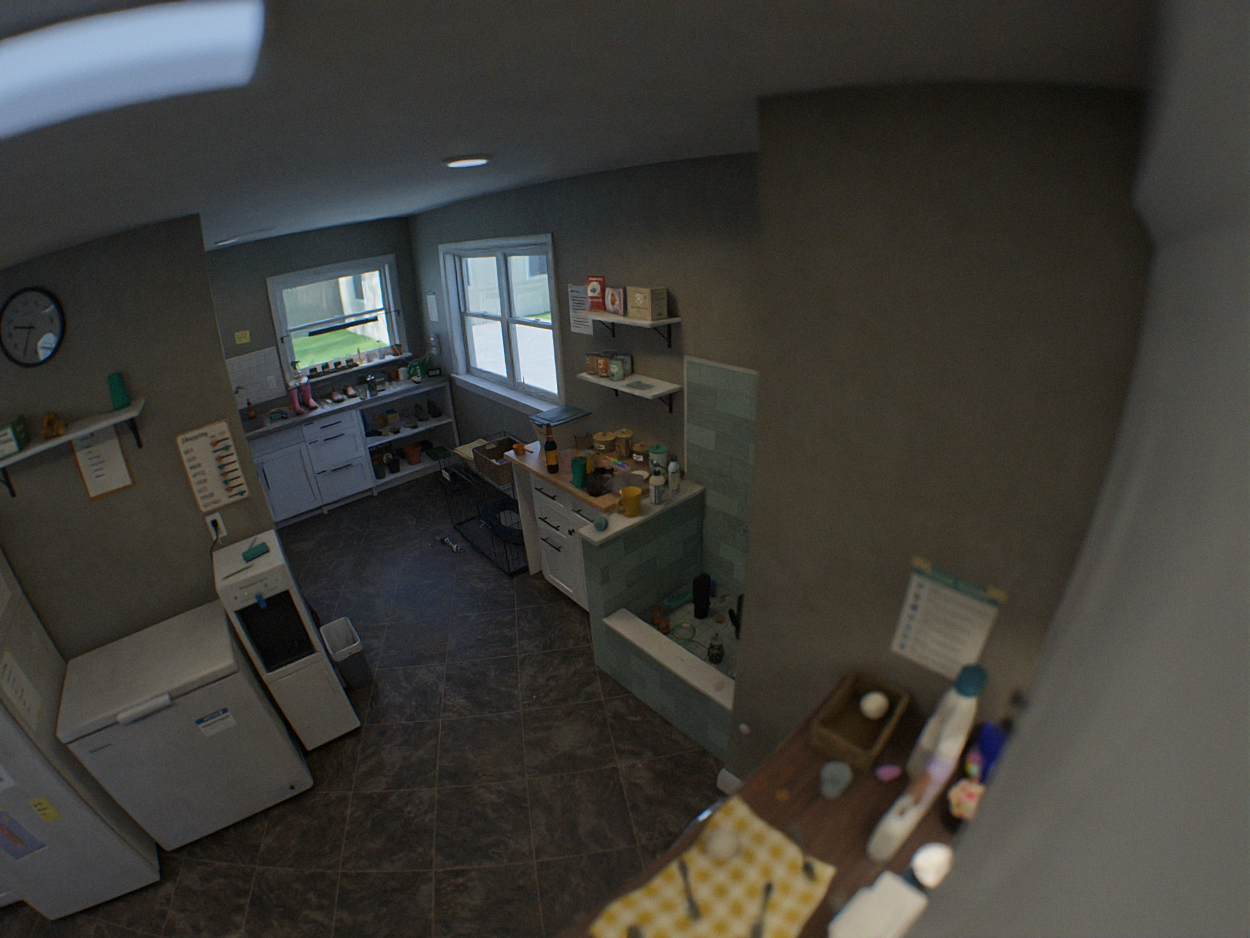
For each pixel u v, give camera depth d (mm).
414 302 4933
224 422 1857
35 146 399
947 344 931
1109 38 379
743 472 2511
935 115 780
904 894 685
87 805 1099
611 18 579
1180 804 84
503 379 4231
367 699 2491
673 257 2416
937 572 1085
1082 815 164
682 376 2626
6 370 1136
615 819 1922
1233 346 146
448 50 632
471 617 3133
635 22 597
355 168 1509
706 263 2288
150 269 1479
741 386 2360
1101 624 353
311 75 601
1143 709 158
